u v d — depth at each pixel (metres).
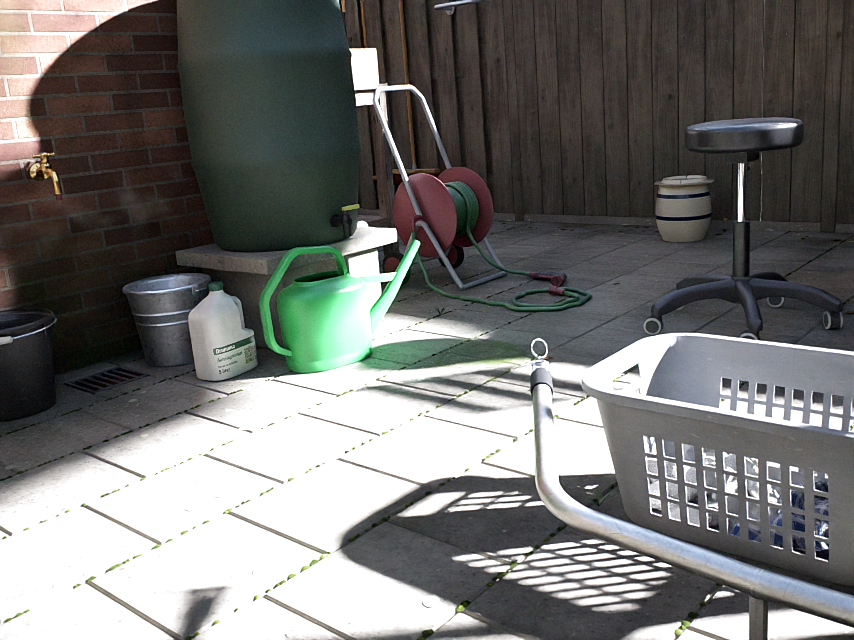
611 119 4.638
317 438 2.031
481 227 3.658
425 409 2.164
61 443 2.136
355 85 3.797
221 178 2.689
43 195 2.645
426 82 5.415
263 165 2.632
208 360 2.511
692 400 1.694
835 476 1.221
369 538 1.544
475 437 1.960
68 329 2.747
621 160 4.658
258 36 2.549
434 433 2.003
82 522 1.699
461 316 3.051
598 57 4.601
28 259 2.629
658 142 4.494
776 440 1.260
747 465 1.550
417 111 5.521
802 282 3.137
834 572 1.283
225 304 2.530
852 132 3.873
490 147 5.253
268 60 2.562
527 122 4.994
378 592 1.370
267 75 2.571
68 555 1.571
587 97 4.701
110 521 1.693
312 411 2.216
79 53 2.686
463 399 2.213
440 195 3.442
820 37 3.865
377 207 5.984
